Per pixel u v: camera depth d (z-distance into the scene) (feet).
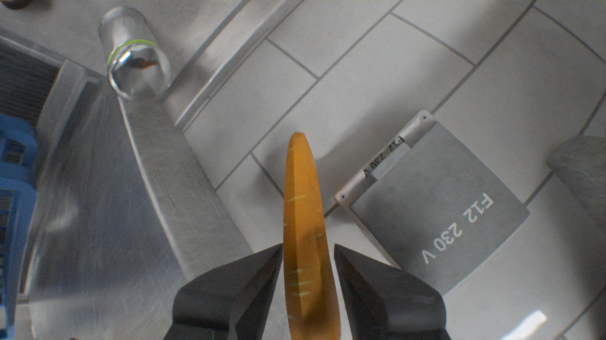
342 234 0.649
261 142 0.812
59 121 0.727
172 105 0.989
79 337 0.716
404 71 0.644
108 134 0.756
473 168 0.367
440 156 0.395
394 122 0.637
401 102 0.636
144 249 0.559
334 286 0.397
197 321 0.204
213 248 0.613
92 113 0.879
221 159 0.876
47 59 0.605
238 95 0.895
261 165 0.796
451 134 0.392
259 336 0.302
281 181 0.755
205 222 0.670
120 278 0.597
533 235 0.443
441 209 0.381
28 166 0.680
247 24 0.878
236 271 0.289
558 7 0.446
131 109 0.777
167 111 0.999
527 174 0.470
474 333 0.461
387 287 0.236
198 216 0.665
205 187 0.813
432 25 0.624
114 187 0.673
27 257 1.152
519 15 0.507
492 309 0.455
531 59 0.487
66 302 0.799
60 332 0.835
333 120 0.715
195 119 0.979
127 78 0.514
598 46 0.384
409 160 0.417
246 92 0.880
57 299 0.864
